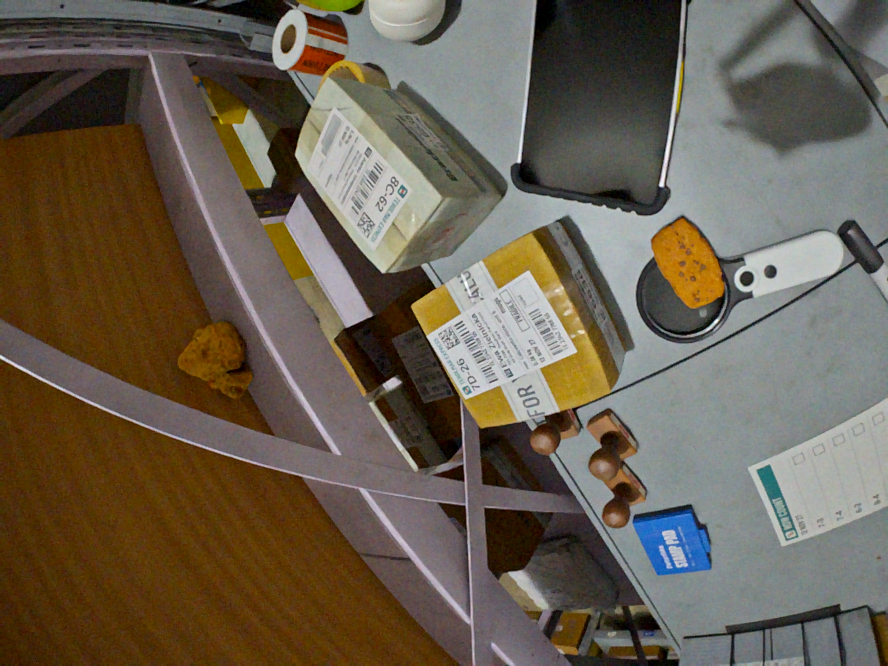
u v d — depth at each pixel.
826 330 0.202
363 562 0.345
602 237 0.308
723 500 0.296
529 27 0.273
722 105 0.208
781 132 0.185
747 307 0.245
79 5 0.224
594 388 0.258
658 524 0.335
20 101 0.256
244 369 0.333
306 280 2.168
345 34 0.386
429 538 0.286
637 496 0.341
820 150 0.169
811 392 0.220
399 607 0.337
